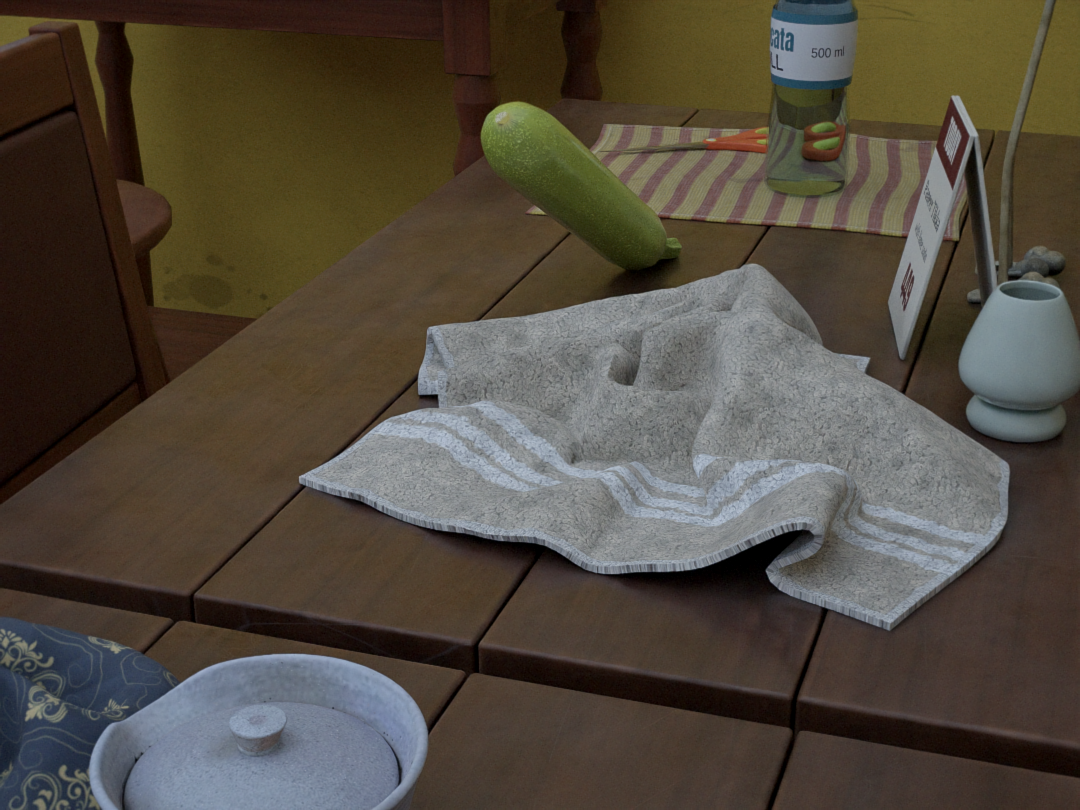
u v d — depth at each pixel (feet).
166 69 8.095
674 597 2.493
